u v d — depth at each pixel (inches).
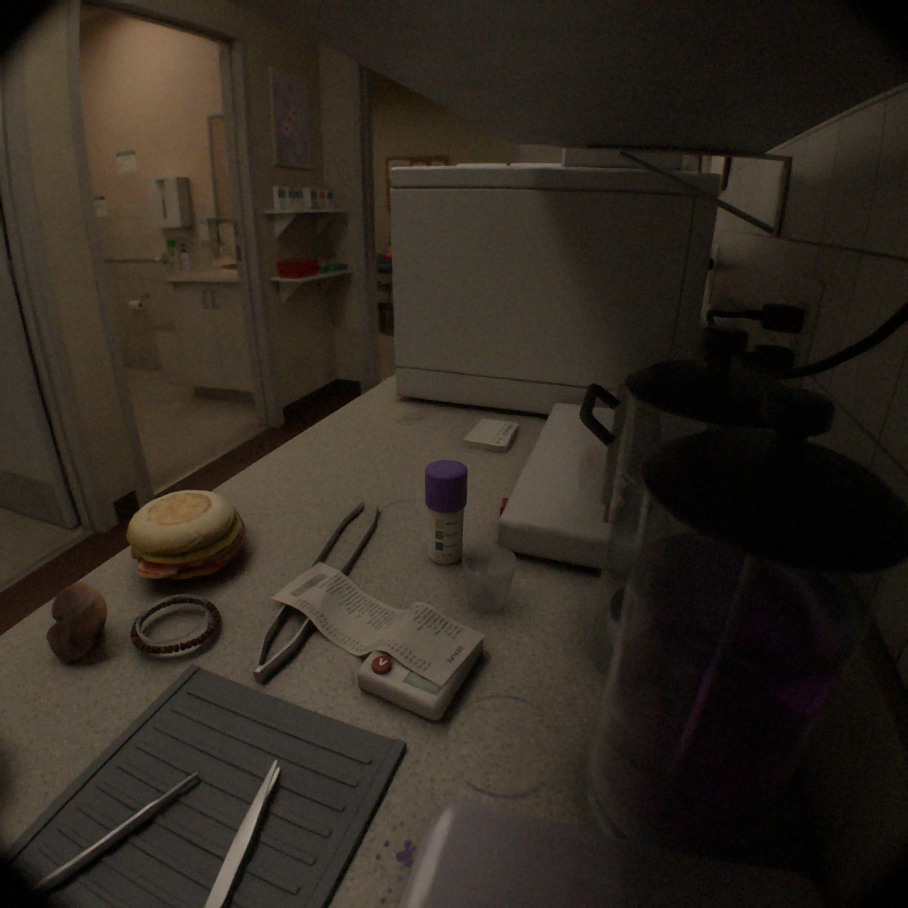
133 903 8.55
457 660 14.05
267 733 12.48
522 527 18.82
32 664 13.93
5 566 72.80
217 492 23.63
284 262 112.39
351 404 34.75
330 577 17.64
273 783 11.18
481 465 26.70
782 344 20.99
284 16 8.21
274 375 120.42
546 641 15.75
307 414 133.34
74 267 70.64
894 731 8.16
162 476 101.00
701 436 8.64
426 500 18.30
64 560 75.18
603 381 30.68
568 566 19.16
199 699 13.27
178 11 76.13
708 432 8.84
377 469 26.07
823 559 6.03
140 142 138.09
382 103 234.32
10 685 13.14
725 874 6.97
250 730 12.53
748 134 17.77
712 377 11.52
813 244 18.13
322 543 20.19
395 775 11.75
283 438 119.08
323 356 139.81
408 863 9.90
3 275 65.67
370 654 14.30
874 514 6.41
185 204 139.21
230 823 10.29
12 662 13.90
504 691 14.04
